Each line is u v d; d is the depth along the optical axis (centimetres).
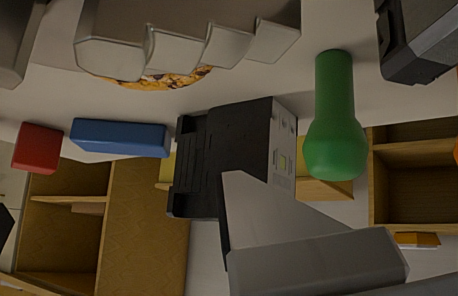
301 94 23.6
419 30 9.0
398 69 10.4
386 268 5.4
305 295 5.4
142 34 5.4
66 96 27.0
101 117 31.4
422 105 23.4
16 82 6.8
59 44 8.9
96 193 204.8
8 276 152.9
